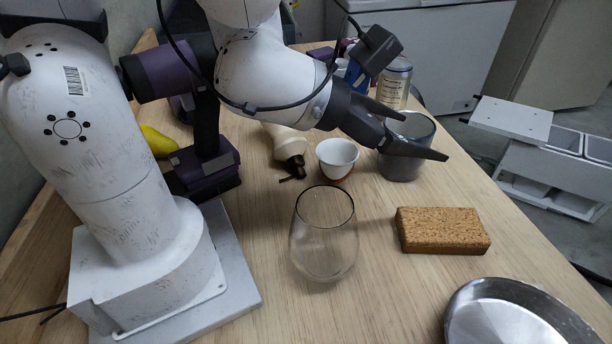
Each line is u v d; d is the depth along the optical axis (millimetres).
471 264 400
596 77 2117
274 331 346
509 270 392
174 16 1178
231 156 479
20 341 321
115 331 332
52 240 386
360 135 317
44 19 249
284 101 286
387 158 497
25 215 370
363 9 1666
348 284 385
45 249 373
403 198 490
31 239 354
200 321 342
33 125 194
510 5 1797
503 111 1617
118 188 249
